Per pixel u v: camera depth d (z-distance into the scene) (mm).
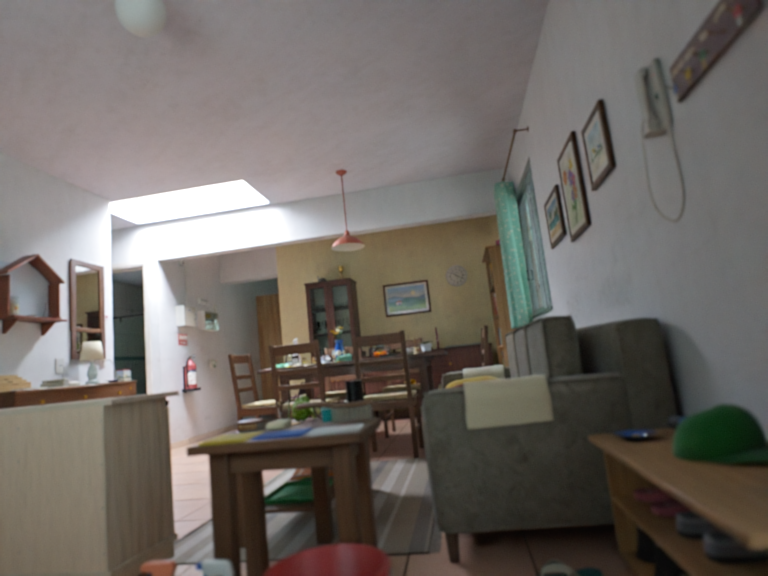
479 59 3155
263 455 1485
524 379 1697
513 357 2993
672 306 1628
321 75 3151
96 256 4557
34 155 3778
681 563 1003
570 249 2900
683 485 923
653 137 1610
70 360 4097
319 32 2745
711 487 892
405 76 3261
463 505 1650
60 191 4216
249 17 2571
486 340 4130
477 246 6536
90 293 4406
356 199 5298
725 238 1265
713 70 1221
